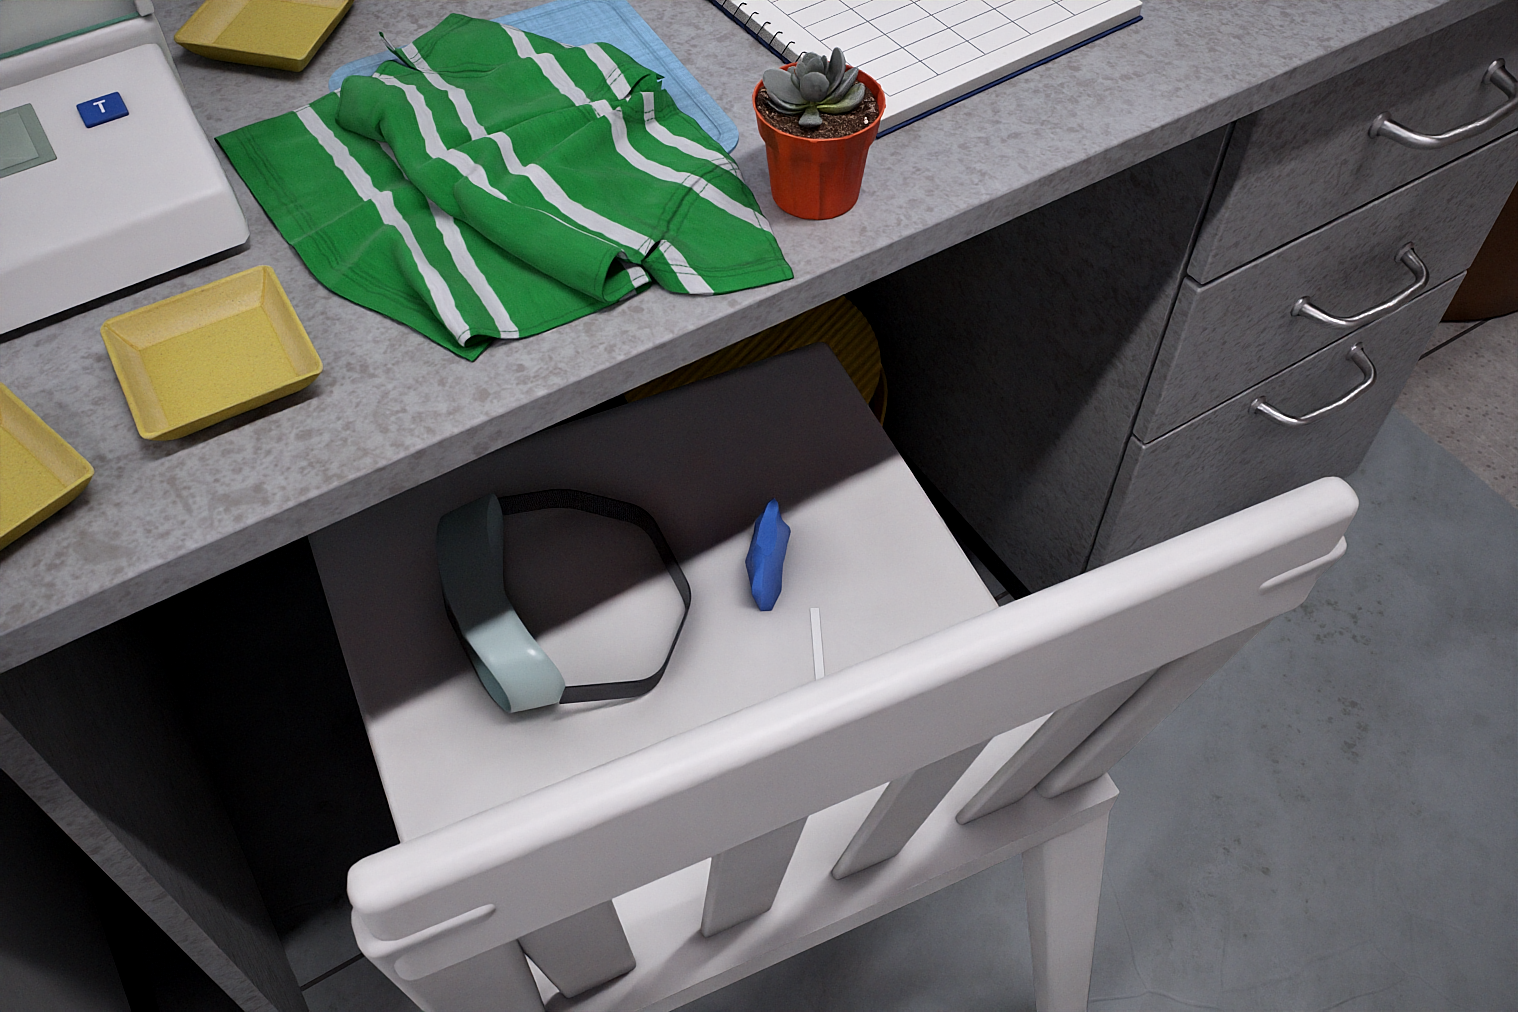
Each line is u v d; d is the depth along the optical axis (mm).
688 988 773
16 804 1049
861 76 699
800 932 791
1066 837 869
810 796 508
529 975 624
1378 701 1378
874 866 817
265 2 835
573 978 710
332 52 810
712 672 897
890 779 529
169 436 604
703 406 1036
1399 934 1228
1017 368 1245
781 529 932
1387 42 848
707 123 764
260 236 707
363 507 625
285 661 1402
